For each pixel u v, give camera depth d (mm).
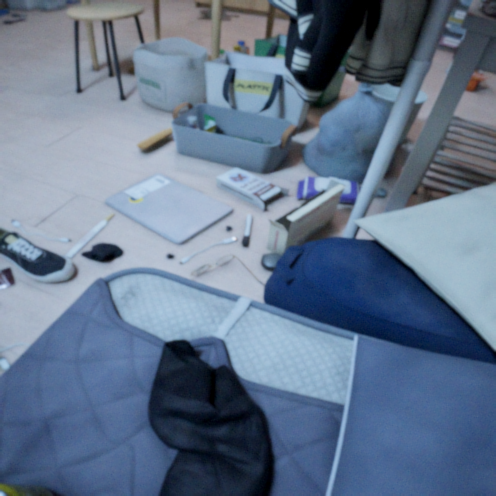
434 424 404
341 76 1761
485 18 643
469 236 738
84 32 2392
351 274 765
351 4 490
